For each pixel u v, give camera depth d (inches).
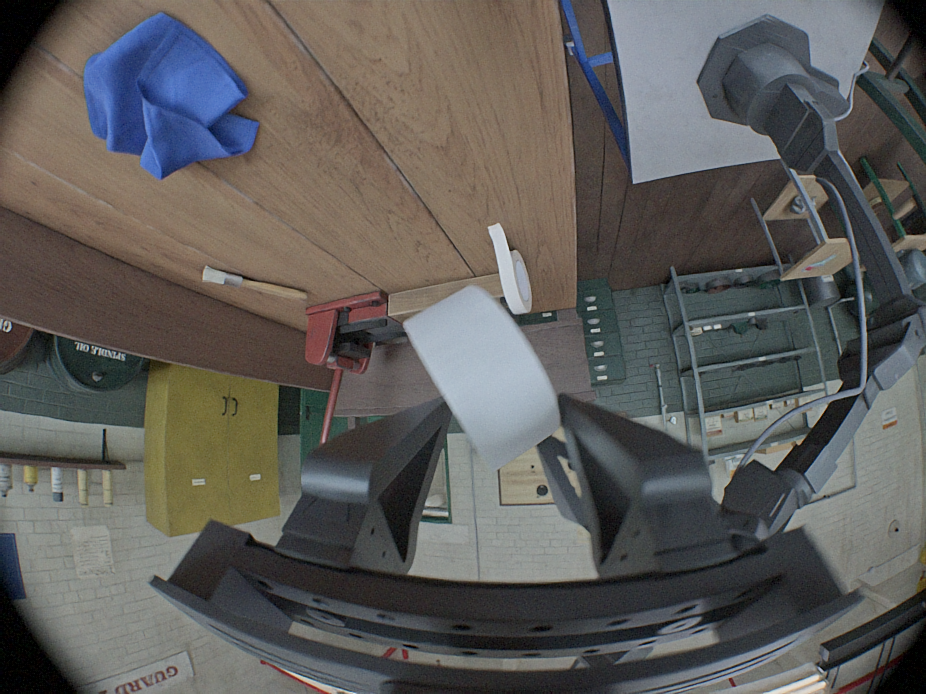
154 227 11.84
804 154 10.01
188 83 5.83
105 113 5.22
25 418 26.31
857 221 8.23
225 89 6.48
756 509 7.38
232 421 70.45
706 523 2.13
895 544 48.00
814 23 6.66
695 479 2.41
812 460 6.82
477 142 10.85
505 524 104.40
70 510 31.35
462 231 16.76
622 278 102.95
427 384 32.90
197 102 6.49
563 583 2.04
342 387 35.93
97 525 36.51
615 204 64.35
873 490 60.50
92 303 11.50
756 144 16.68
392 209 14.44
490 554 102.80
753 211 61.74
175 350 17.47
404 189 13.16
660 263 92.05
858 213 8.03
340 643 92.91
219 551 2.03
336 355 25.69
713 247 80.90
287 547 2.19
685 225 70.88
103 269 12.20
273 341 27.25
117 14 2.75
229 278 17.65
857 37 5.78
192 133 7.40
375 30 6.22
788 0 6.28
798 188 40.03
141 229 11.63
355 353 25.99
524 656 2.21
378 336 28.14
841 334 80.08
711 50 10.84
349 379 35.89
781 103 10.00
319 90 7.79
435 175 12.48
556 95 8.78
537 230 16.96
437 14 5.99
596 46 30.22
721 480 86.15
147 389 58.21
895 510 52.80
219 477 62.64
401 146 10.73
